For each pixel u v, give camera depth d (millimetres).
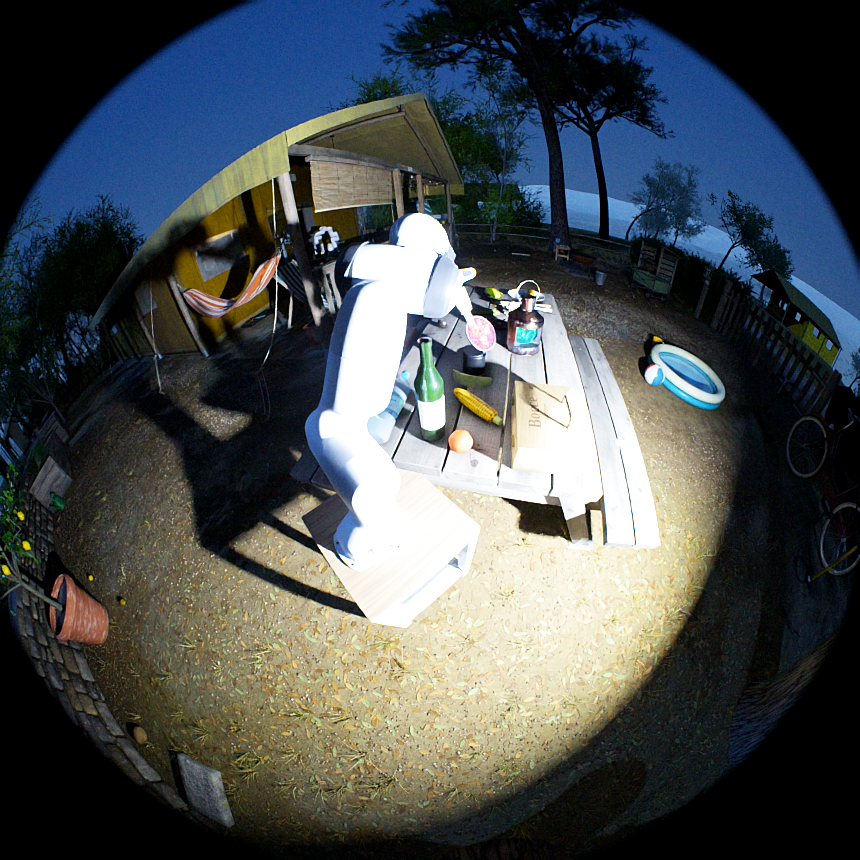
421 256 356
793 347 1138
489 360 1022
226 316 3681
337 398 366
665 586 862
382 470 393
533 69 2330
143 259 1724
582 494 593
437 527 697
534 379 917
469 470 668
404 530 676
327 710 660
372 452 412
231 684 661
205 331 3337
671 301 4086
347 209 5963
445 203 8475
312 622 964
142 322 3301
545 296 1580
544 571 1080
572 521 989
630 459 967
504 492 1034
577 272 5036
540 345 1092
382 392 381
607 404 1229
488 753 500
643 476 897
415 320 2070
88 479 1585
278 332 3436
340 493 400
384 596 570
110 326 4305
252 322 3989
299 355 2781
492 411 753
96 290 4437
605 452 1011
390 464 418
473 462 685
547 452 582
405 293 370
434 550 651
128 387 3348
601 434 1084
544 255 6511
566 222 6306
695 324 3226
